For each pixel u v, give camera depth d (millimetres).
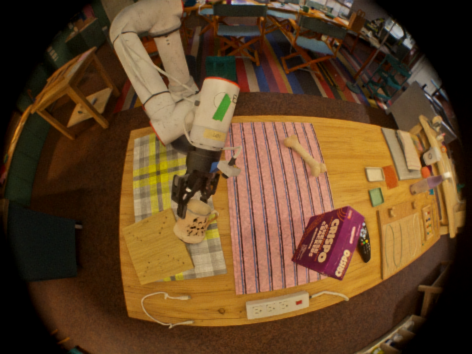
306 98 1608
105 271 1097
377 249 483
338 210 349
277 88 1635
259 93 1604
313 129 615
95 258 1122
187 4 1056
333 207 528
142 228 487
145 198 535
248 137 597
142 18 251
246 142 591
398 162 574
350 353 837
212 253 491
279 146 589
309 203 532
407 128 1288
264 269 475
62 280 1006
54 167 1380
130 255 461
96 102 1415
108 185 1316
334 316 1004
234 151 581
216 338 978
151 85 321
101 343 841
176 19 319
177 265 459
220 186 551
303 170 564
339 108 1594
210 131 308
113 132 1481
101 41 2188
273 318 430
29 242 522
